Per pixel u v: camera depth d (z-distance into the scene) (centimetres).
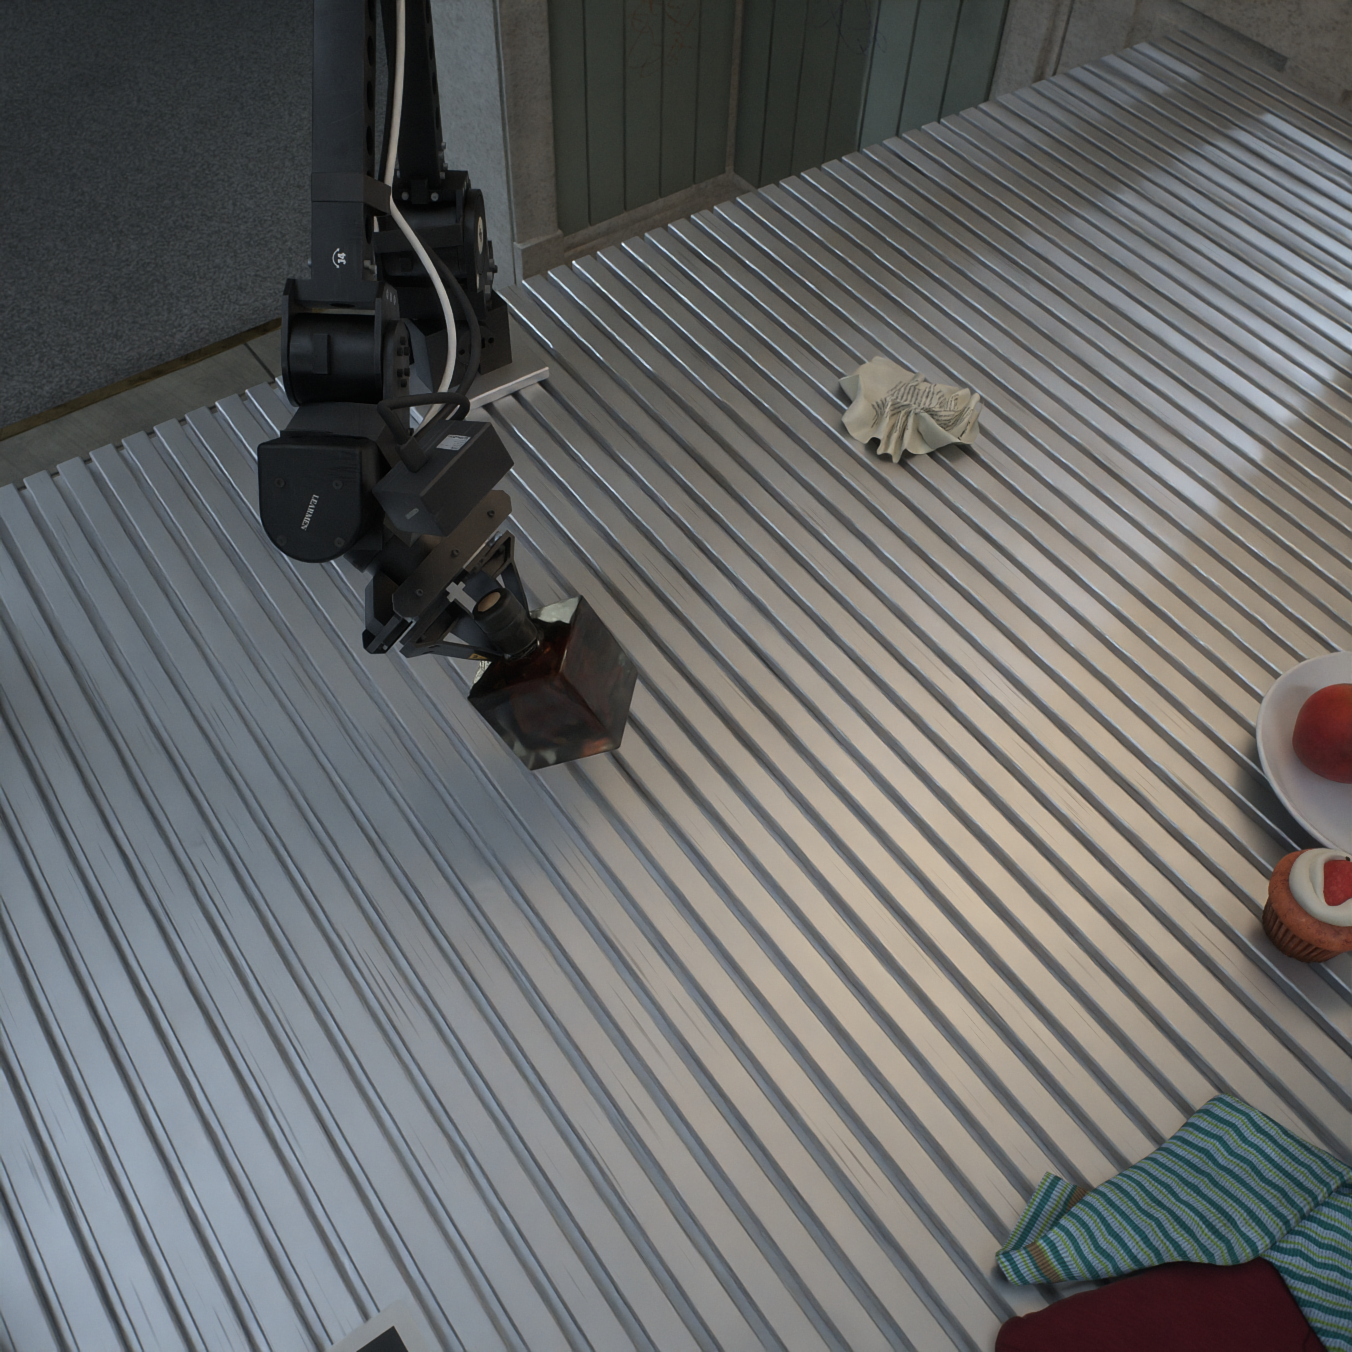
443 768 99.2
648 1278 77.9
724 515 115.7
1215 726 103.2
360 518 78.1
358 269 82.1
